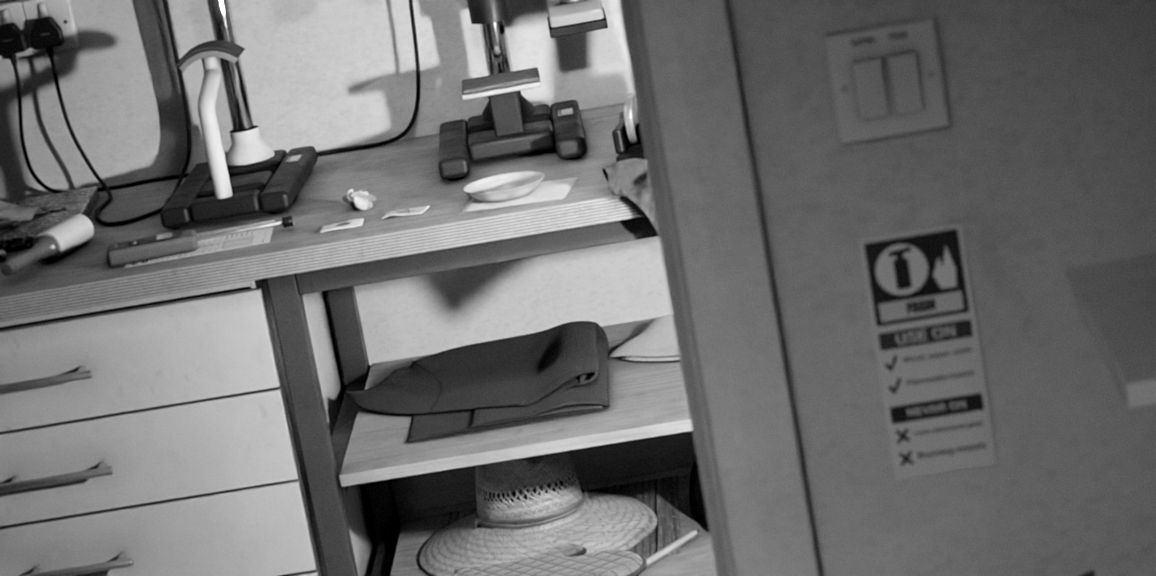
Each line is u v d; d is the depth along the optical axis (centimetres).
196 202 489.7
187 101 529.8
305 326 472.2
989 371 259.9
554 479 510.6
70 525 479.4
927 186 256.3
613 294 536.6
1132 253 257.3
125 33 527.3
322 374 517.2
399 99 529.2
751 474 260.6
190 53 493.8
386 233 464.9
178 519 478.9
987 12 252.8
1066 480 262.0
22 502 478.7
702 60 252.5
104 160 532.5
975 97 254.5
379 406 505.3
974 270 257.9
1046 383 260.0
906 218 256.9
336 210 485.6
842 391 260.5
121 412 475.2
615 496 526.6
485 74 527.9
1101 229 256.9
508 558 506.2
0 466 477.4
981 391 260.0
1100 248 257.3
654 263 535.2
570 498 513.0
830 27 253.3
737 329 257.7
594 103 528.8
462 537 516.9
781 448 260.1
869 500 262.7
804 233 257.4
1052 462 261.6
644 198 460.4
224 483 477.4
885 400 260.4
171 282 467.0
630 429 475.4
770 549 262.2
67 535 479.8
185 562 480.5
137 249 473.4
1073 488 262.2
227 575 480.9
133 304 473.1
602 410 486.8
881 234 257.3
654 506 525.9
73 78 529.2
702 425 266.3
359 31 526.6
